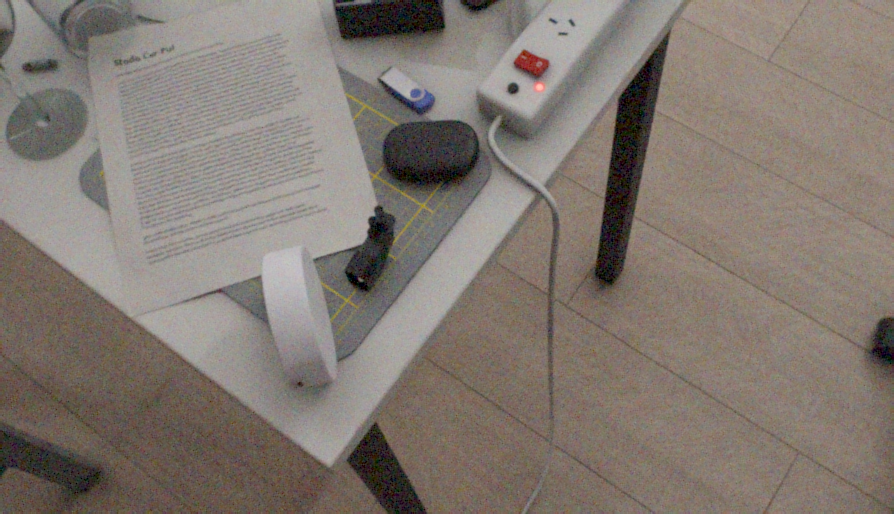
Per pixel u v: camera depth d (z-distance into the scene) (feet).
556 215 2.605
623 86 2.744
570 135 2.637
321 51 2.811
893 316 4.890
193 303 2.511
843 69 5.540
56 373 5.119
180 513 4.748
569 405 4.825
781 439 4.671
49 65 2.861
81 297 5.301
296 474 4.786
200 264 2.543
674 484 4.620
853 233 5.101
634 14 2.794
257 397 2.387
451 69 2.763
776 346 4.871
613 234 4.561
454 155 2.540
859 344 4.841
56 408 5.035
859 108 5.422
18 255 5.446
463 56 2.779
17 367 5.167
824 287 4.985
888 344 4.660
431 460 4.762
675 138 5.433
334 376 2.261
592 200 5.307
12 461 4.247
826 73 5.537
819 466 4.602
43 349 5.185
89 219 2.644
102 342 5.175
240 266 2.531
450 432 4.815
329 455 2.310
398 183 2.602
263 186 2.630
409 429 4.838
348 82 2.758
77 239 2.620
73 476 4.684
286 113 2.726
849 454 4.615
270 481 4.781
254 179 2.642
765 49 5.641
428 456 4.772
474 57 2.774
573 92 2.696
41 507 4.816
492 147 2.587
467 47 2.791
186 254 2.558
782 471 4.606
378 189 2.599
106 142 2.733
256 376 2.410
